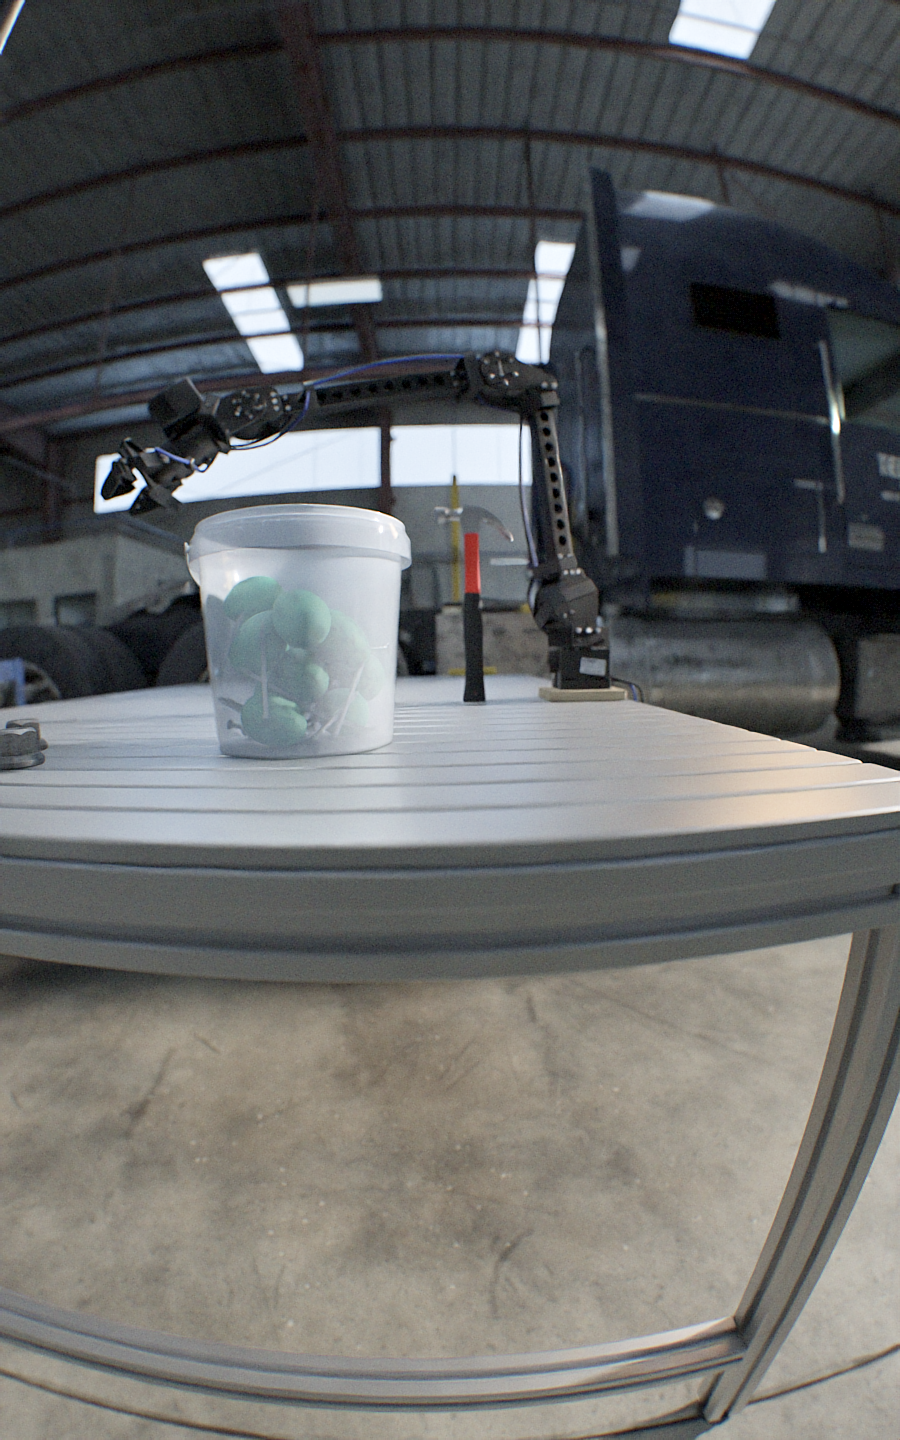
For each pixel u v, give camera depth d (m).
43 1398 0.300
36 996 1.153
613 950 0.252
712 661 2.624
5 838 0.224
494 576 13.673
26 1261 0.475
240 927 0.241
